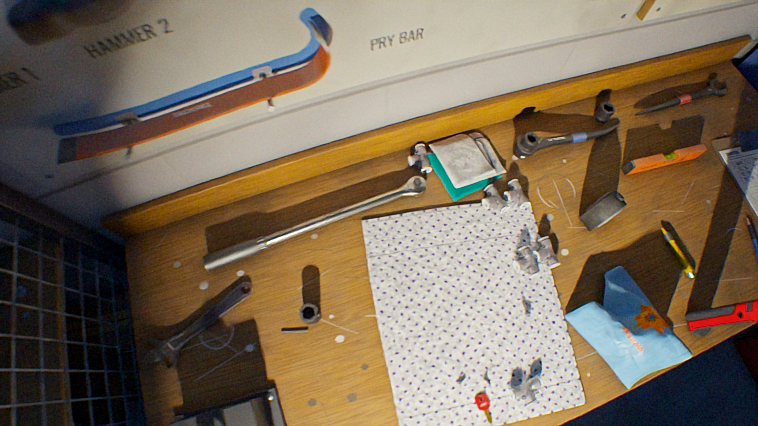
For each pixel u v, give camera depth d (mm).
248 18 418
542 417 616
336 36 487
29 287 624
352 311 698
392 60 562
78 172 538
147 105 478
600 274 707
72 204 629
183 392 648
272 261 737
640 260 714
